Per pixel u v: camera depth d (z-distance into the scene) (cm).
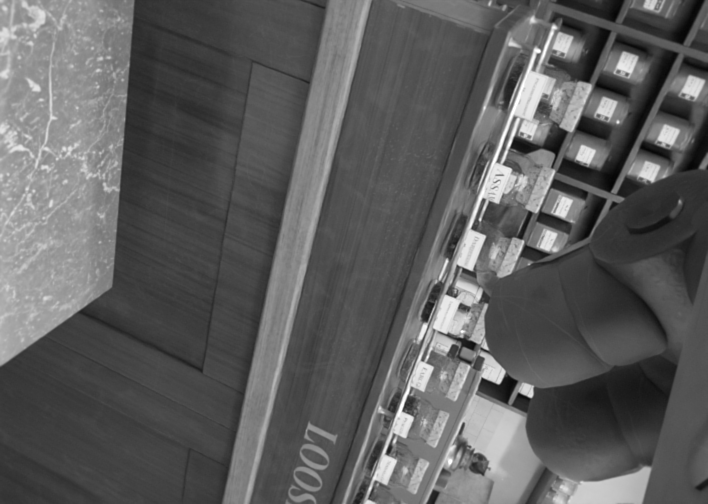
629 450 7.0
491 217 96.9
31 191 60.9
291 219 75.9
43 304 69.1
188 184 83.1
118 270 93.8
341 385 85.0
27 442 120.1
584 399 7.2
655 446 6.8
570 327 6.0
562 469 7.3
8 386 114.9
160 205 86.1
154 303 94.0
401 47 64.4
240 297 87.0
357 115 68.9
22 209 60.7
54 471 120.9
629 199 6.3
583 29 274.5
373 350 80.9
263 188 78.7
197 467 104.9
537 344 6.2
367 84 67.1
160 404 101.7
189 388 97.9
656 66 270.6
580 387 7.3
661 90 256.5
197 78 76.4
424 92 65.4
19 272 63.7
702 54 246.2
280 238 77.6
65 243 68.5
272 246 81.8
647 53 258.7
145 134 82.3
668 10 246.7
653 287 5.6
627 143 286.8
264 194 79.0
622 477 359.9
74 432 113.7
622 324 5.8
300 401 88.7
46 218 64.2
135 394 102.8
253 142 76.6
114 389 104.1
